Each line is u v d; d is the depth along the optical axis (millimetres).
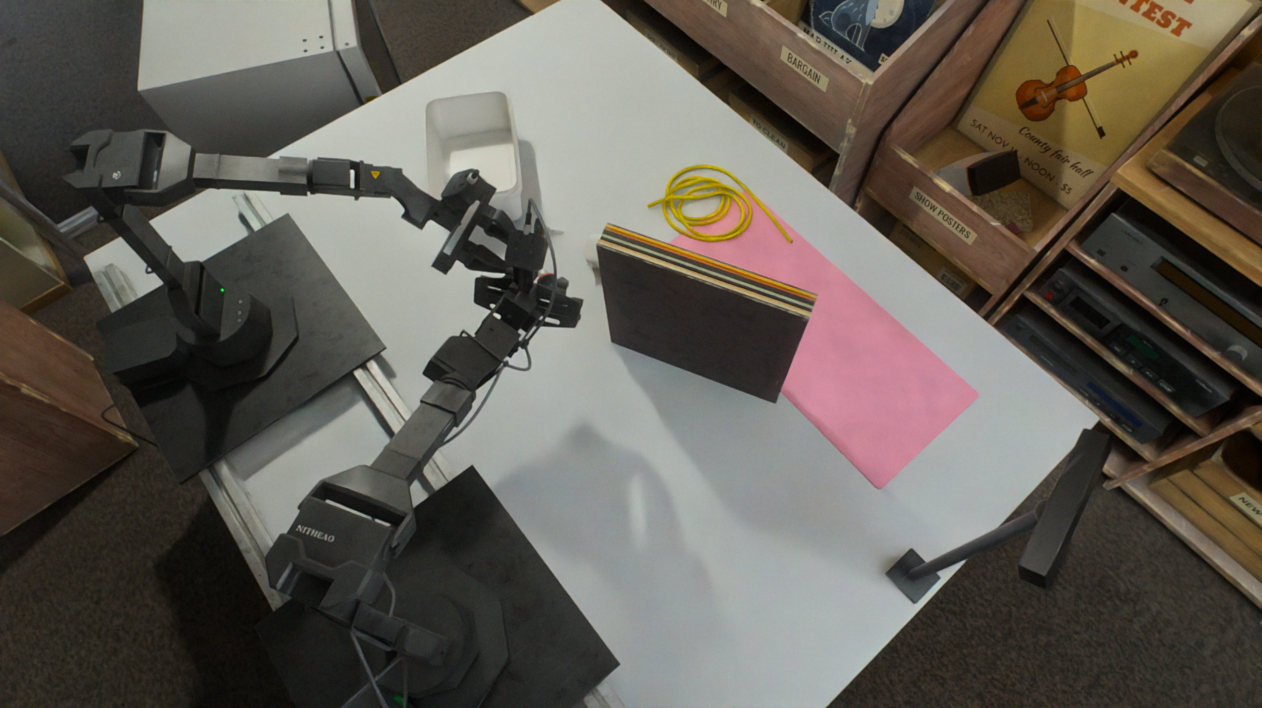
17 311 1831
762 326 994
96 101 2576
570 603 1020
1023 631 1742
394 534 640
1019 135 1890
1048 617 1757
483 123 1475
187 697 1673
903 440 1179
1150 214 1424
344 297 1257
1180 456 1638
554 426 1194
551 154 1471
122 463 1940
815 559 1093
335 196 1421
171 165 857
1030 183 1932
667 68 1588
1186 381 1516
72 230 2054
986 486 1146
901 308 1300
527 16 2784
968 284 2036
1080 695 1675
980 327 1282
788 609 1060
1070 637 1735
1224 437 1670
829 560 1093
